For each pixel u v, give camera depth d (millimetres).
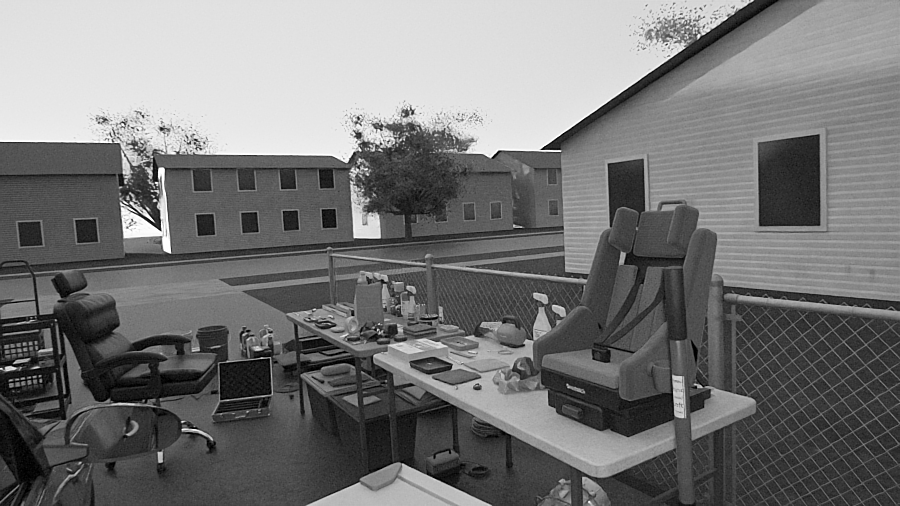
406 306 3546
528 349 2613
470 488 2770
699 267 1628
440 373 2252
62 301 3102
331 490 2817
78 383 5052
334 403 3297
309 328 3497
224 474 3051
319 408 3716
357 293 3402
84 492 1387
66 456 1150
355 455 3190
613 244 1904
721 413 1684
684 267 1646
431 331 3019
